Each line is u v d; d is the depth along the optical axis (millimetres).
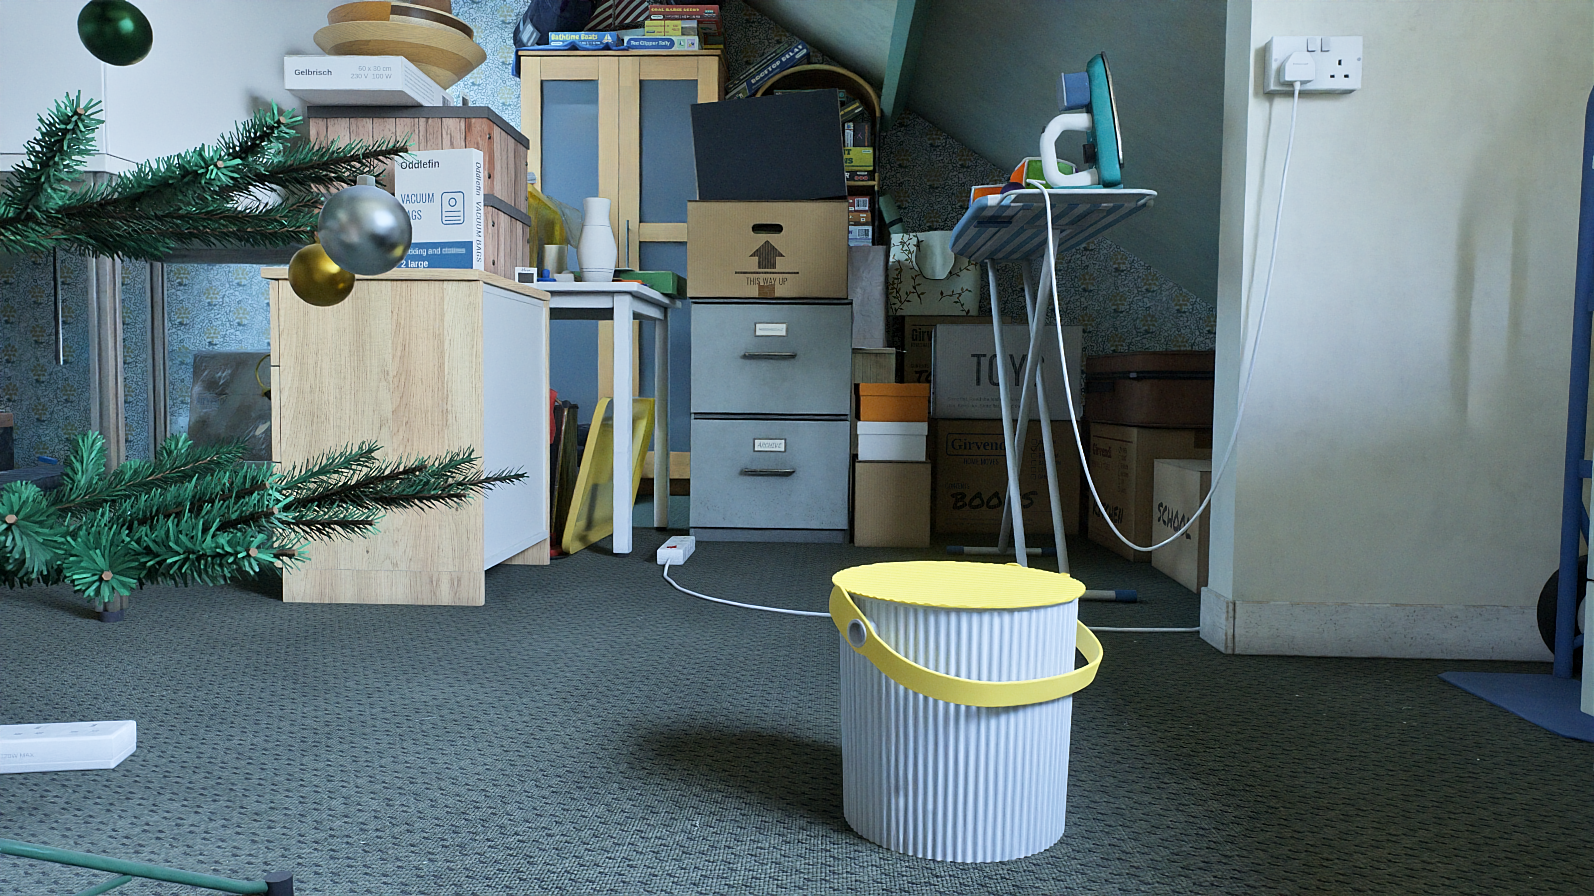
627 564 2782
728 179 3301
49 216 742
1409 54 1840
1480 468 1870
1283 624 1886
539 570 2679
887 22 3985
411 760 1324
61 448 5142
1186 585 2533
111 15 983
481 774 1278
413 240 2338
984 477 3436
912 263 4553
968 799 1048
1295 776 1302
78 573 519
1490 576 1879
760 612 2208
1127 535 2951
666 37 4416
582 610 2210
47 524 539
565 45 4410
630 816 1158
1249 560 1897
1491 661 1873
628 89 4418
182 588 2403
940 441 3432
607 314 3414
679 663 1797
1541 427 1862
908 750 1061
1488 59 1834
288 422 2244
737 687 1657
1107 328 4886
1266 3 1846
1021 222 2347
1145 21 2804
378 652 1851
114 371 2046
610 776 1276
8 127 2005
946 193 4887
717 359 3165
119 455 2067
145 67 2100
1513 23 1830
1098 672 1769
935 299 4556
